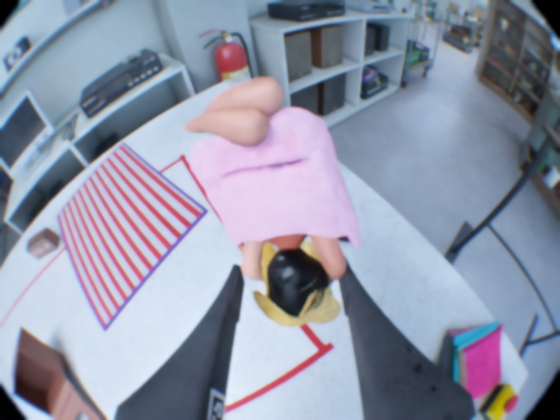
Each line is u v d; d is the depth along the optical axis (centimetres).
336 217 10.7
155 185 52.3
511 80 178.0
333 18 101.9
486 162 140.2
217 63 93.4
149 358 31.3
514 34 107.2
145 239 44.4
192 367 7.3
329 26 113.8
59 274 41.6
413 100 188.7
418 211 126.5
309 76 131.2
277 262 11.6
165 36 93.7
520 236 101.1
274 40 98.2
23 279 40.8
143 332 34.1
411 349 6.6
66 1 32.4
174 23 73.9
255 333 33.5
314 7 93.4
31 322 32.7
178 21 74.1
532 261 87.9
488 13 131.1
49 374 23.6
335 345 31.0
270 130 10.2
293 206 10.4
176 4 66.9
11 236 161.2
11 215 55.4
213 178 11.5
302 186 10.4
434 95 194.2
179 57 95.6
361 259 38.1
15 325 30.6
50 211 55.1
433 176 138.8
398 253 37.6
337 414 24.4
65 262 43.5
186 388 6.4
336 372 28.6
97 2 43.8
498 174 132.3
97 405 23.5
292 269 11.2
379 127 169.0
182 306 36.7
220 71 96.8
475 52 318.2
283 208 10.5
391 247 38.5
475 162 141.4
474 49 334.2
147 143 63.1
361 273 36.8
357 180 47.0
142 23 80.4
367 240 39.8
